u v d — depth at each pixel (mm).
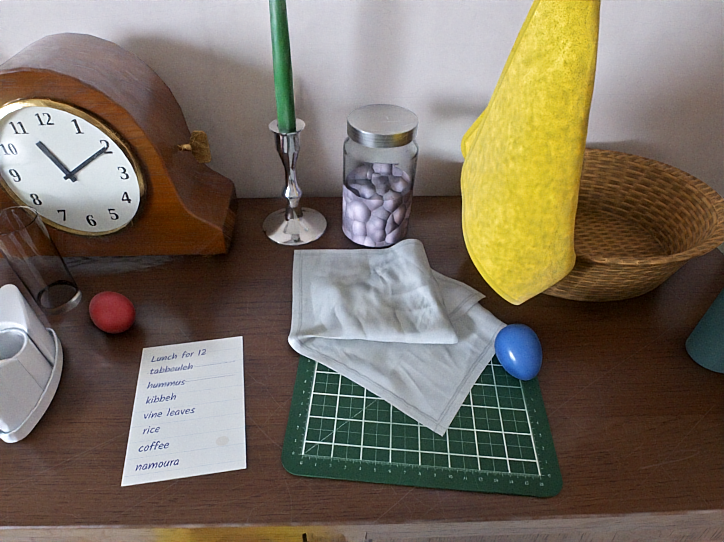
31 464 386
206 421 414
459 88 576
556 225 382
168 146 484
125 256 577
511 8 512
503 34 531
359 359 456
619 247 579
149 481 376
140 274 553
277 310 511
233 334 487
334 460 386
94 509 360
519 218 389
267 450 396
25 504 363
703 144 636
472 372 447
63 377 449
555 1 305
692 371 452
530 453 390
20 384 389
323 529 361
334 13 512
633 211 609
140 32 521
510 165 378
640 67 560
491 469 380
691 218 544
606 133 623
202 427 410
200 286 538
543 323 497
